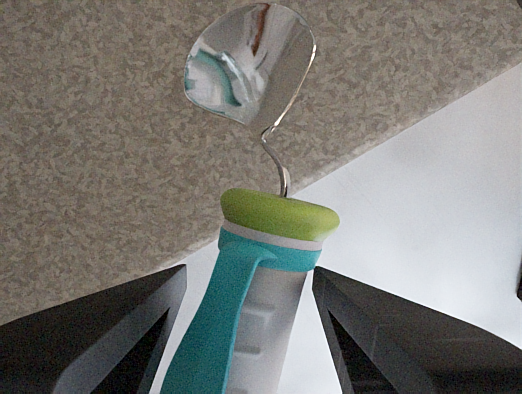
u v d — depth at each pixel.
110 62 0.187
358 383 0.108
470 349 0.079
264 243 0.124
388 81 0.188
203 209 0.201
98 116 0.192
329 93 0.189
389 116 0.191
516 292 0.369
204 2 0.182
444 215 0.355
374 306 0.102
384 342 0.087
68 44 0.186
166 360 0.385
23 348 0.075
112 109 0.191
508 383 0.069
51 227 0.203
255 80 0.157
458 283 0.368
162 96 0.190
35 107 0.192
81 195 0.200
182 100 0.190
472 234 0.359
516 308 0.372
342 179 0.350
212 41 0.163
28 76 0.189
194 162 0.196
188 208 0.201
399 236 0.359
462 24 0.183
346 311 0.110
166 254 0.206
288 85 0.148
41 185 0.199
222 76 0.161
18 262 0.207
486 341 0.082
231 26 0.162
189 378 0.123
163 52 0.186
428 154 0.345
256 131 0.145
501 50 0.185
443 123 0.340
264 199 0.123
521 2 0.633
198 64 0.163
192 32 0.184
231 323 0.119
